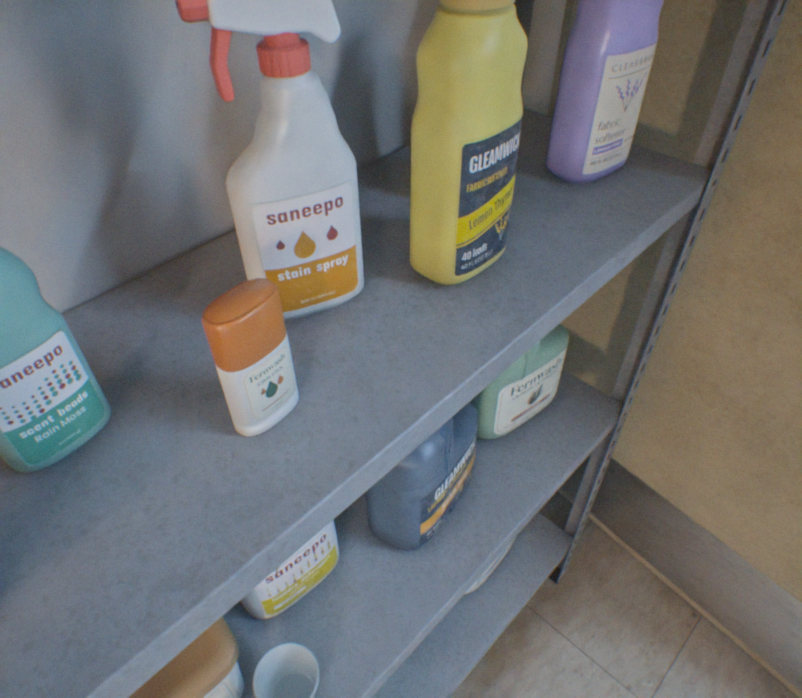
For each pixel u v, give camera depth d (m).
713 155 0.717
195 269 0.593
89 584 0.366
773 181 0.829
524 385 0.899
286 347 0.424
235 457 0.432
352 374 0.489
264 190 0.442
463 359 0.500
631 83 0.632
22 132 0.464
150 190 0.563
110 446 0.440
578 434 0.973
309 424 0.453
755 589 1.193
